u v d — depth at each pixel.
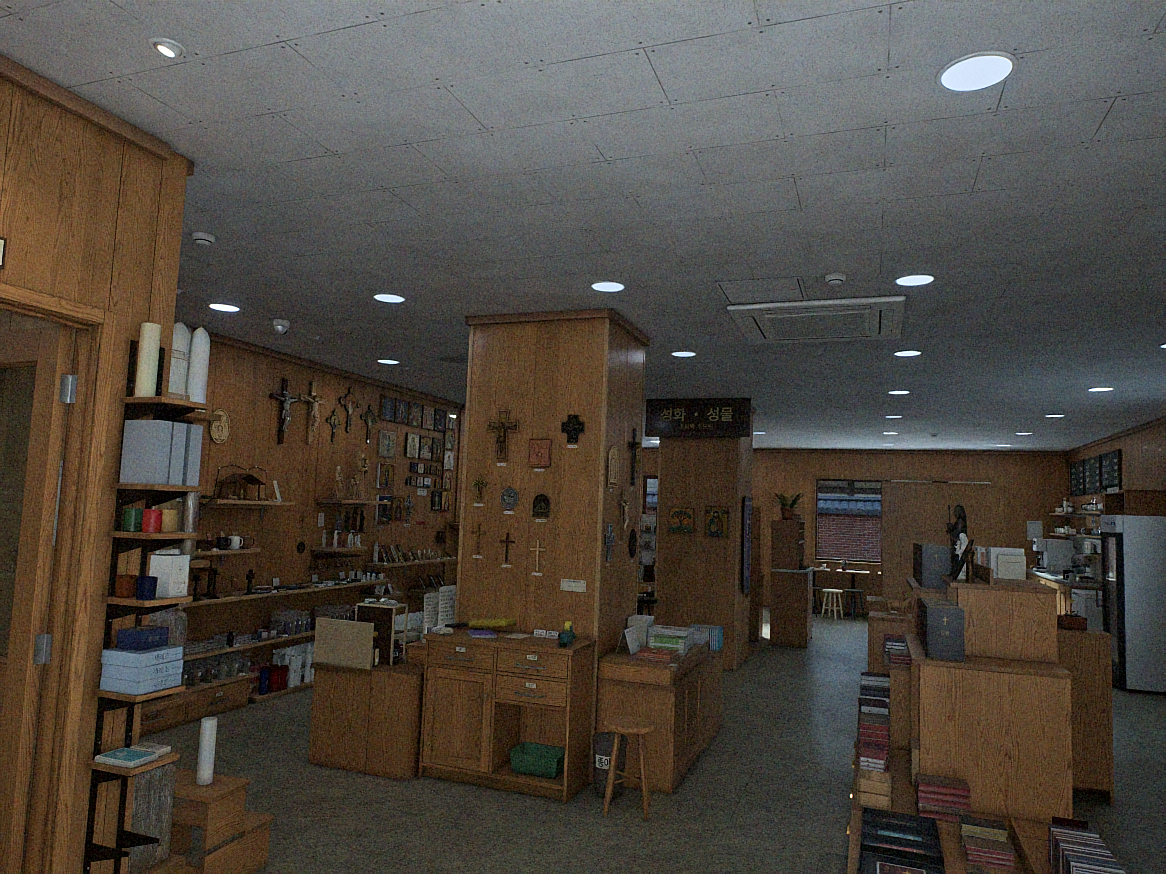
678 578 8.084
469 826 3.777
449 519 9.107
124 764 2.414
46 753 2.377
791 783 4.567
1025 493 12.354
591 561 4.574
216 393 5.859
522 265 3.898
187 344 2.909
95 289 2.479
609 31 1.969
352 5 1.905
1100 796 4.548
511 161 2.731
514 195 3.027
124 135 2.539
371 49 2.087
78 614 2.418
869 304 4.243
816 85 2.178
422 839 3.611
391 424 7.996
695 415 8.108
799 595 9.429
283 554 6.538
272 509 6.415
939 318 4.598
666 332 5.222
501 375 4.895
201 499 5.616
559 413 4.734
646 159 2.675
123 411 2.574
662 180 2.839
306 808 3.921
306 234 3.565
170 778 2.835
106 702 2.493
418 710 4.457
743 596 8.268
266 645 6.360
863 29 1.922
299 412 6.710
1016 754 3.158
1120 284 3.833
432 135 2.561
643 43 2.014
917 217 3.091
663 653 4.550
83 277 2.441
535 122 2.448
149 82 2.299
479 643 4.358
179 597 2.554
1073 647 4.537
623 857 3.504
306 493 6.799
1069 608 9.518
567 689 4.168
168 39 2.076
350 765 4.492
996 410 8.169
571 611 4.587
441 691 4.436
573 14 1.907
